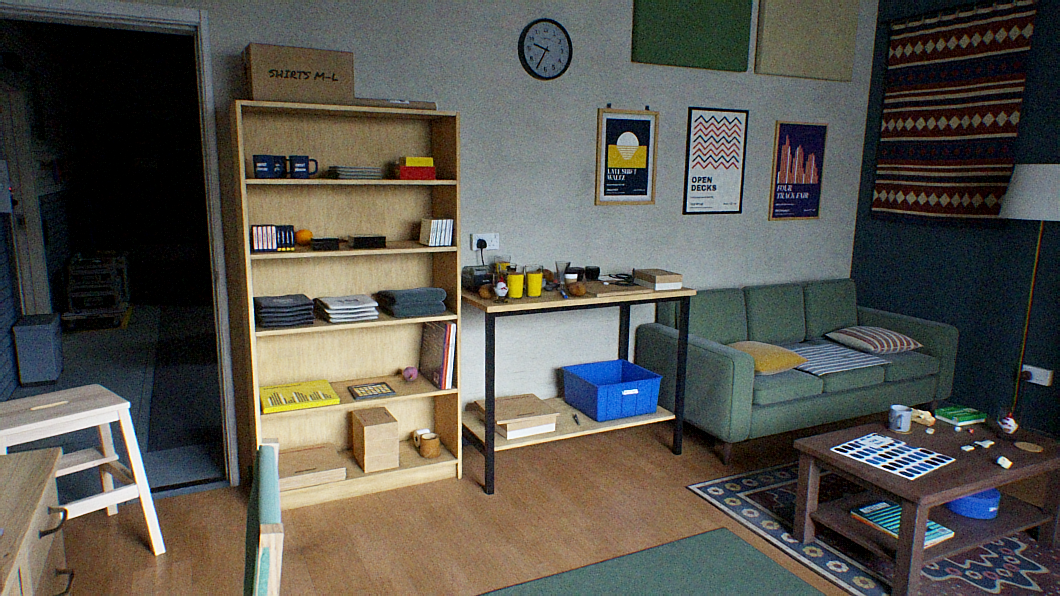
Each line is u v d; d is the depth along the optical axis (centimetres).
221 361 321.8
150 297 787.3
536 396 367.2
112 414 261.3
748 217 443.2
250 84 274.2
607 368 397.5
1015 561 274.0
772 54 419.8
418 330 354.2
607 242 399.0
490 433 318.1
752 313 421.7
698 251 429.9
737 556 274.0
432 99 339.4
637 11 375.5
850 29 444.4
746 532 293.3
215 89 297.2
